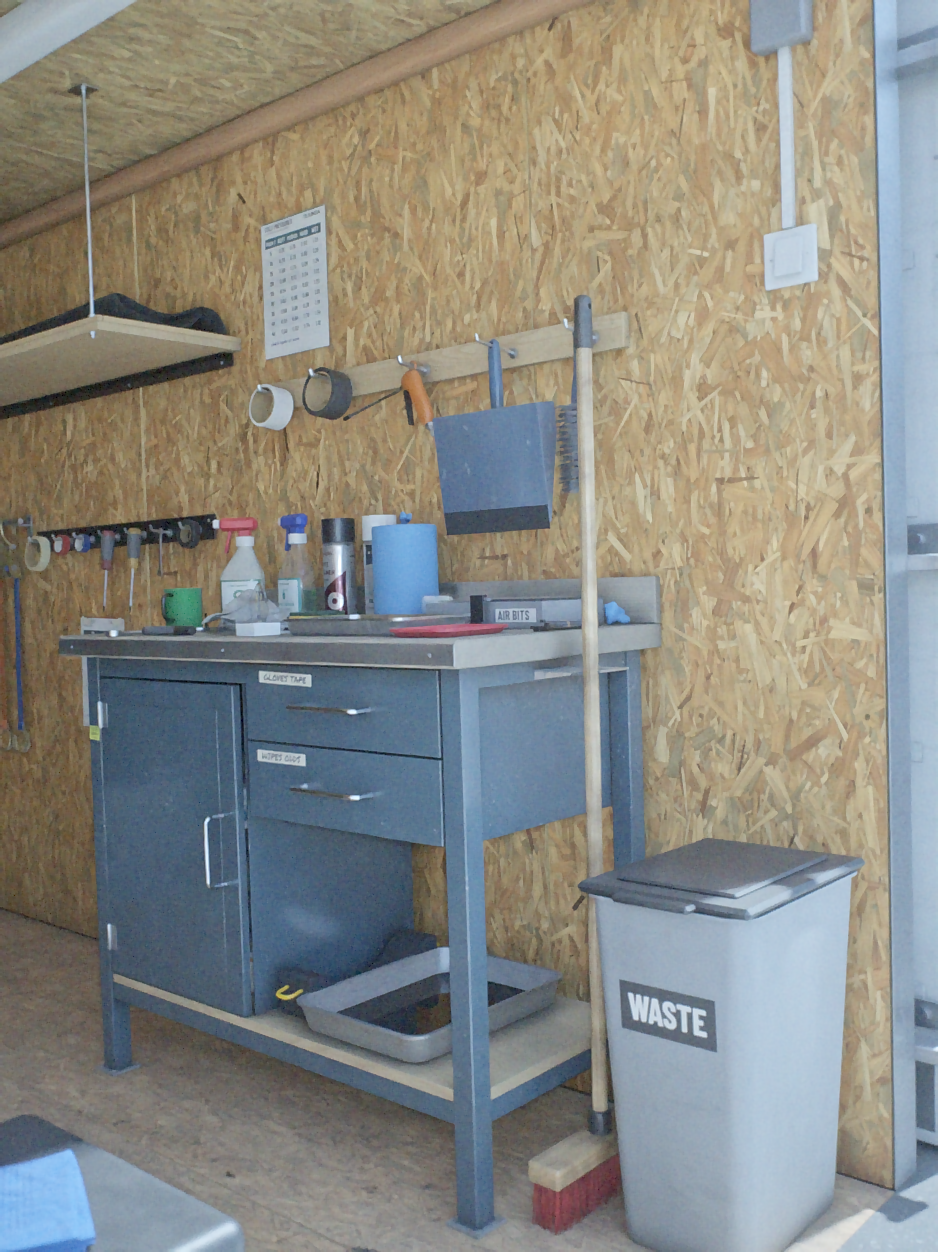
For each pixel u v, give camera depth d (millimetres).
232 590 2552
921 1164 1898
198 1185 1903
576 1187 1756
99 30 2226
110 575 3156
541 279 2183
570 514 2165
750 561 1931
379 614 2104
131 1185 1053
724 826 1986
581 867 2187
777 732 1914
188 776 2149
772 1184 1625
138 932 2280
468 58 2269
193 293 2869
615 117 2060
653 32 2002
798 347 1859
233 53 2341
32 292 3350
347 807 1876
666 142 1996
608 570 2116
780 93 1841
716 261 1945
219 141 2701
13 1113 2189
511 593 2234
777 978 1603
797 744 1892
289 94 2545
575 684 1978
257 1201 1848
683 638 2021
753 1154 1580
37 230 3275
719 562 1969
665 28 1987
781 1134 1637
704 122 1947
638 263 2044
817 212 1827
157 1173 1947
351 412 2527
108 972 2359
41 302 3321
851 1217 1748
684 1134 1622
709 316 1959
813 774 1876
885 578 1796
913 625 1922
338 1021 1950
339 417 2454
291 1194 1867
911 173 1887
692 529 1999
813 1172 1722
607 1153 1804
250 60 2375
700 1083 1597
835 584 1837
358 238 2489
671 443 2018
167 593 2441
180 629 2150
